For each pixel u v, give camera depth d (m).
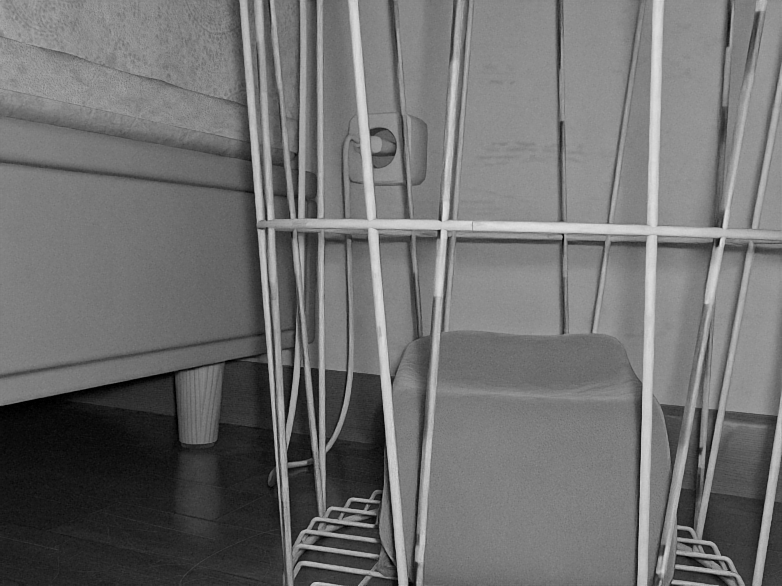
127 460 0.747
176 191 0.633
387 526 0.418
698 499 0.545
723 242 0.347
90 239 0.554
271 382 0.461
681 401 0.719
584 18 0.741
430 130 0.808
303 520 0.600
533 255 0.770
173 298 0.636
